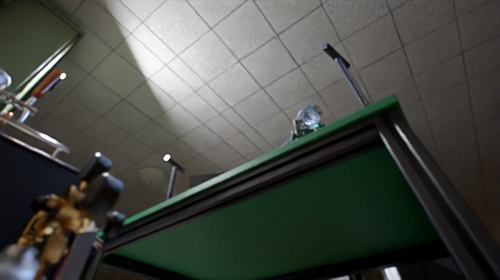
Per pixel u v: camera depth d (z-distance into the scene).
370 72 1.920
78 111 2.191
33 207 0.418
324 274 1.060
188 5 1.575
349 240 0.889
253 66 1.881
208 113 2.210
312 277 1.083
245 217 0.763
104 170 0.389
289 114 2.221
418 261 0.916
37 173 0.512
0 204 0.444
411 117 2.248
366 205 0.712
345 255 0.995
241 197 0.598
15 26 1.275
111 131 2.367
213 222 0.786
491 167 2.776
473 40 1.740
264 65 1.875
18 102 0.817
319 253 0.979
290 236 0.863
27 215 0.467
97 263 0.556
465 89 2.034
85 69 1.897
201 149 2.554
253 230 0.829
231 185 0.607
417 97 2.091
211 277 1.202
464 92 2.055
